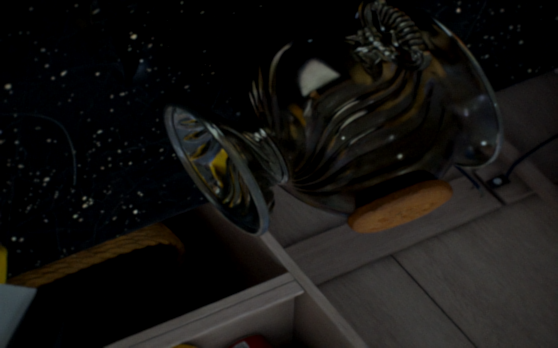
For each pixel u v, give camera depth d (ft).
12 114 1.507
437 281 7.847
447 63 1.493
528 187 8.236
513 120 8.691
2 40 1.374
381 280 7.850
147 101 1.627
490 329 7.626
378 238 7.970
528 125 8.663
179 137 1.612
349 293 7.788
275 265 6.445
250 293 6.185
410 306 7.730
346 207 1.527
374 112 1.430
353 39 1.466
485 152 1.575
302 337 6.817
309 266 7.832
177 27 1.514
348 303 7.741
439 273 7.885
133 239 6.714
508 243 8.033
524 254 7.980
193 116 1.457
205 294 7.725
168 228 7.700
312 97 1.436
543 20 1.965
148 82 1.589
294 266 6.288
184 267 7.188
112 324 7.582
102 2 1.401
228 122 1.494
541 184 8.046
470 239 8.052
